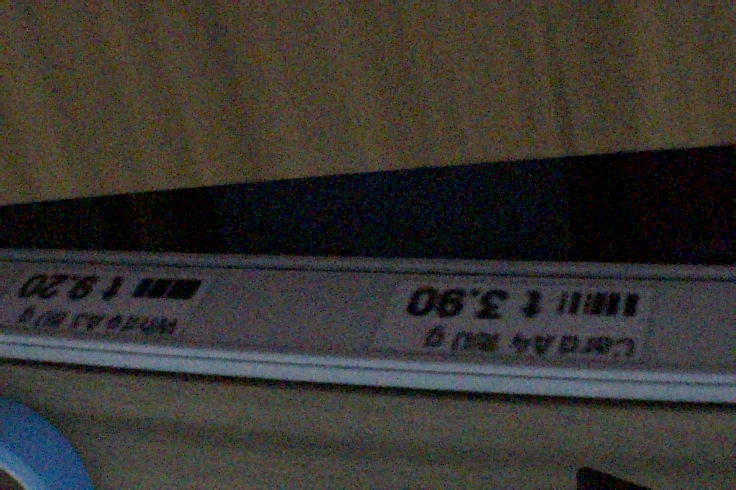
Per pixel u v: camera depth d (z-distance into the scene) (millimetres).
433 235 666
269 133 214
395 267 303
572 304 280
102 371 302
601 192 724
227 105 214
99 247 671
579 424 261
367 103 205
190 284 317
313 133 211
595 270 286
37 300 324
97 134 226
